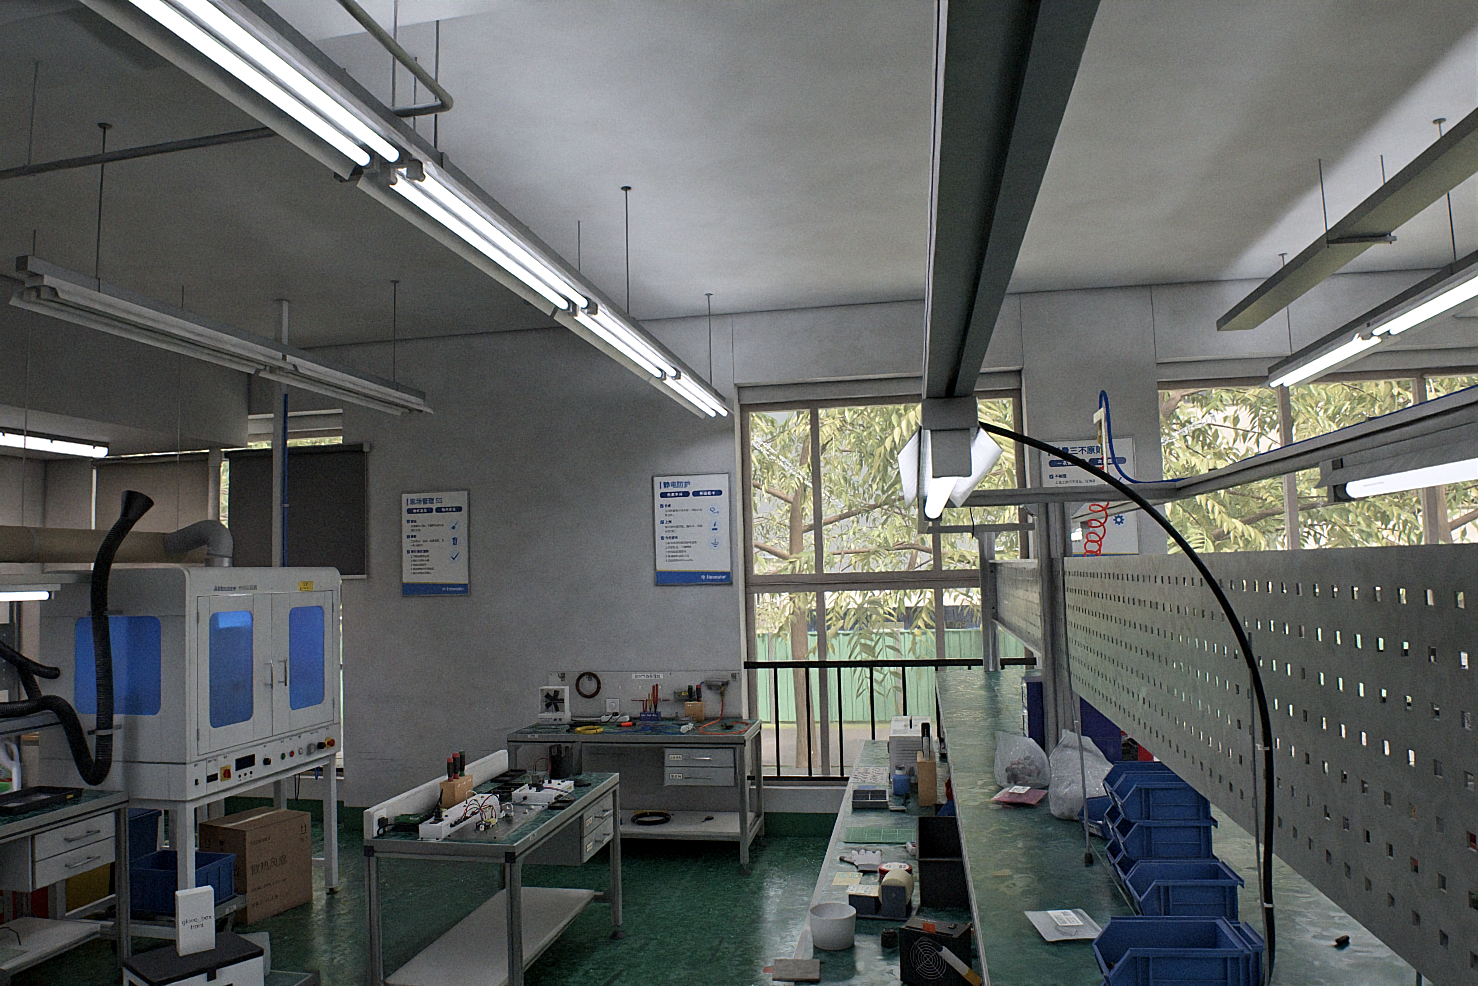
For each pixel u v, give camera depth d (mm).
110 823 3861
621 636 6097
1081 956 1281
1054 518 2421
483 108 3291
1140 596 1467
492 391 6369
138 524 6780
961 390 796
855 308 5975
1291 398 9023
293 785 6600
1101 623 1792
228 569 4333
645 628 6073
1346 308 5459
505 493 6303
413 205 2426
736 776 5320
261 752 4483
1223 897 1376
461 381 6414
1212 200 4312
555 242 4688
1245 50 2998
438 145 3566
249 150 3527
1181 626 1240
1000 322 5811
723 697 5925
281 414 5418
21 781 4015
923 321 5895
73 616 4151
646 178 3948
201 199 3963
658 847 5806
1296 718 859
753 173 3929
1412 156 3816
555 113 3350
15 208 3936
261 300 5464
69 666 4138
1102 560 1761
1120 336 5680
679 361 4765
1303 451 1578
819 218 4467
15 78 2452
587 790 4104
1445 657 602
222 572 4284
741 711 5918
